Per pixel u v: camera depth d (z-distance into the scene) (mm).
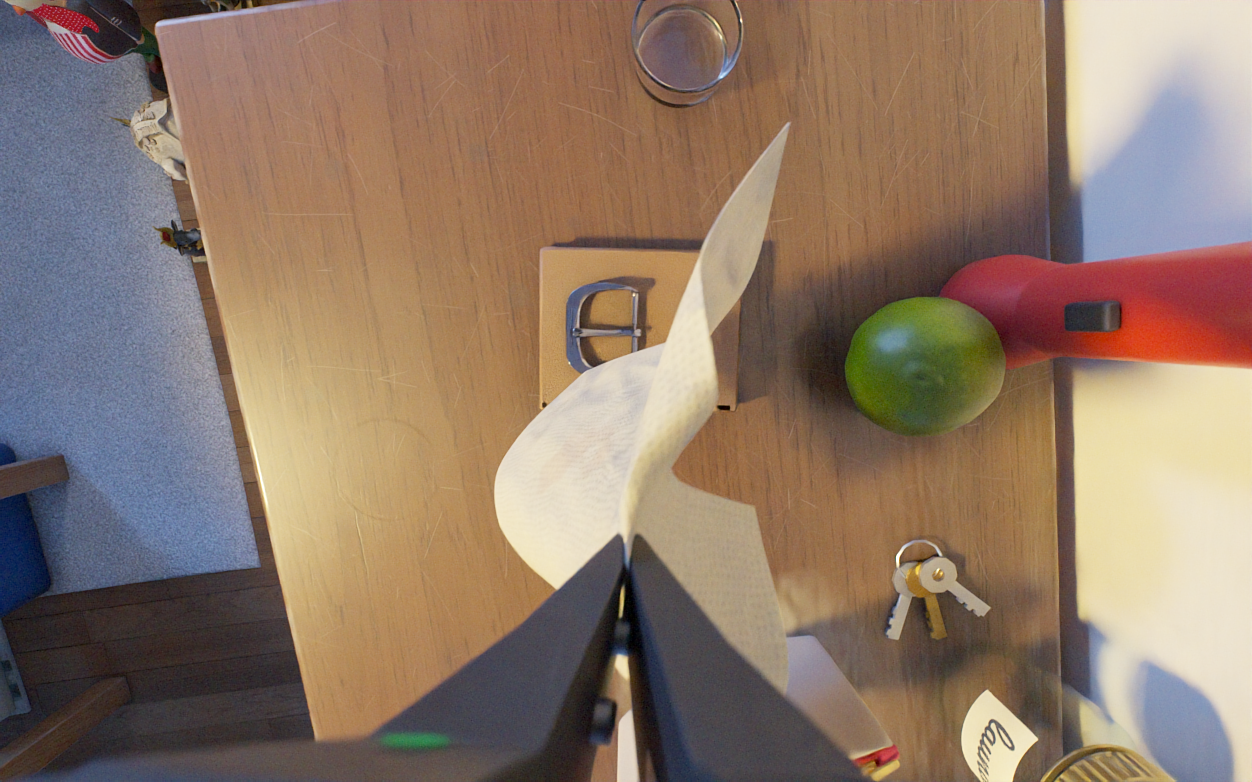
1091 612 336
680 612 74
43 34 1060
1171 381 270
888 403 250
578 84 285
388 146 288
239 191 290
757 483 315
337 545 316
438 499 313
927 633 328
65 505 1185
